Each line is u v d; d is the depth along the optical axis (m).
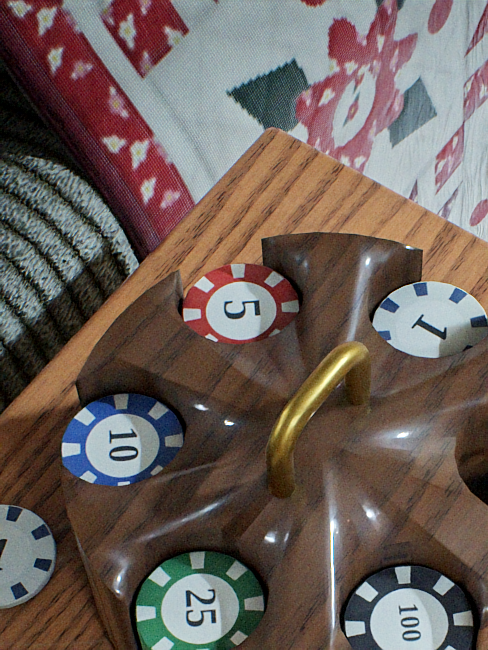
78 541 0.509
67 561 0.589
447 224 0.661
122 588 0.499
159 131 0.736
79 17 0.701
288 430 0.490
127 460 0.533
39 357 0.720
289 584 0.500
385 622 0.508
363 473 0.519
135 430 0.538
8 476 0.604
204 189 0.764
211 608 0.509
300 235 0.561
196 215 0.661
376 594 0.512
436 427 0.527
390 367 0.537
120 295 0.642
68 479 0.516
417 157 0.948
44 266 0.709
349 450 0.522
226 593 0.512
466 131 0.994
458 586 0.514
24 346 0.711
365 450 0.522
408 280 0.572
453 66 0.929
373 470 0.519
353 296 0.550
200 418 0.527
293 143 0.679
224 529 0.509
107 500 0.513
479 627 0.513
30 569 0.582
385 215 0.662
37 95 0.692
